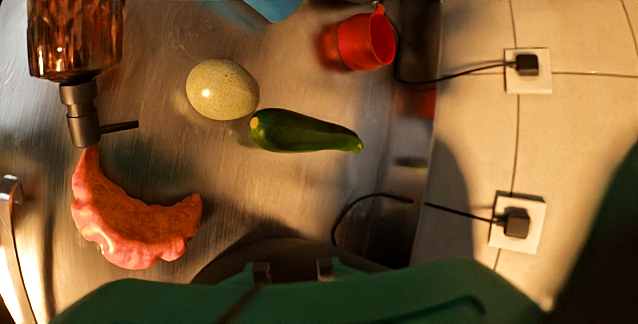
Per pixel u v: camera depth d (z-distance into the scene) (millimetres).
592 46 257
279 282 190
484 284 85
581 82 274
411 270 109
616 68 226
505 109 367
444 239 402
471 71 382
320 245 276
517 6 359
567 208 270
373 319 75
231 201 261
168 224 172
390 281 101
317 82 343
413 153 446
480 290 81
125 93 169
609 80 237
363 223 458
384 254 444
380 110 469
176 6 190
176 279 210
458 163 413
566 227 265
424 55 462
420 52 470
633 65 201
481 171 382
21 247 88
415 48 479
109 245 125
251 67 265
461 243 380
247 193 276
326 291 96
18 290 66
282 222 317
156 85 190
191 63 213
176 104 208
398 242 431
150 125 190
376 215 474
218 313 75
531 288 278
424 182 421
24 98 94
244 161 270
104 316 54
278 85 296
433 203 431
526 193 322
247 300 79
